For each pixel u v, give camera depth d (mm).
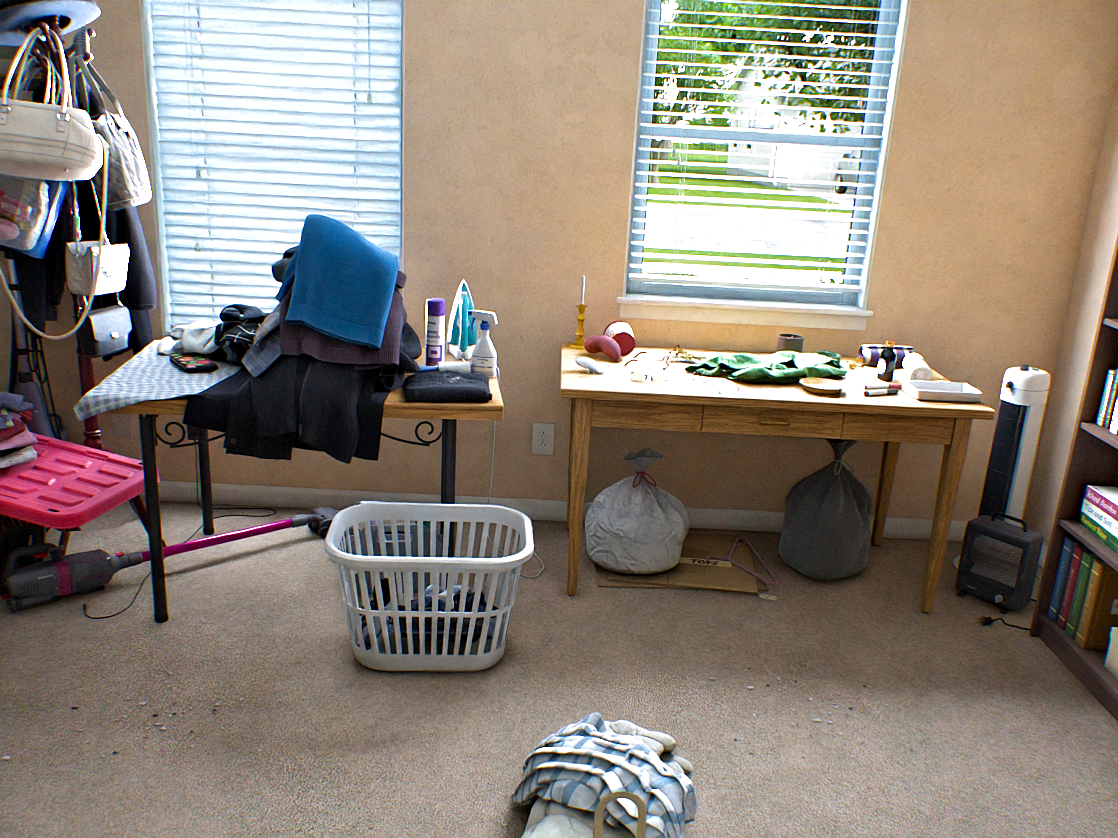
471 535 3126
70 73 3135
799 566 3661
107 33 3528
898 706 2868
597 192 3685
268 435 2851
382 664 2885
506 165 3657
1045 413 3933
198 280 3839
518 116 3605
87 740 2514
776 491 4040
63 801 2297
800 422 3226
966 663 3126
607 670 2974
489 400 3045
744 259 3794
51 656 2888
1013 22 3499
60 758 2445
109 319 3419
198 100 3633
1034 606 3541
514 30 3517
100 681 2777
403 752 2540
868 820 2380
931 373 3629
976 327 3830
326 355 2938
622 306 3801
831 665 3071
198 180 3713
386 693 2794
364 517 3076
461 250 3753
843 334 3841
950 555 3942
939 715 2834
